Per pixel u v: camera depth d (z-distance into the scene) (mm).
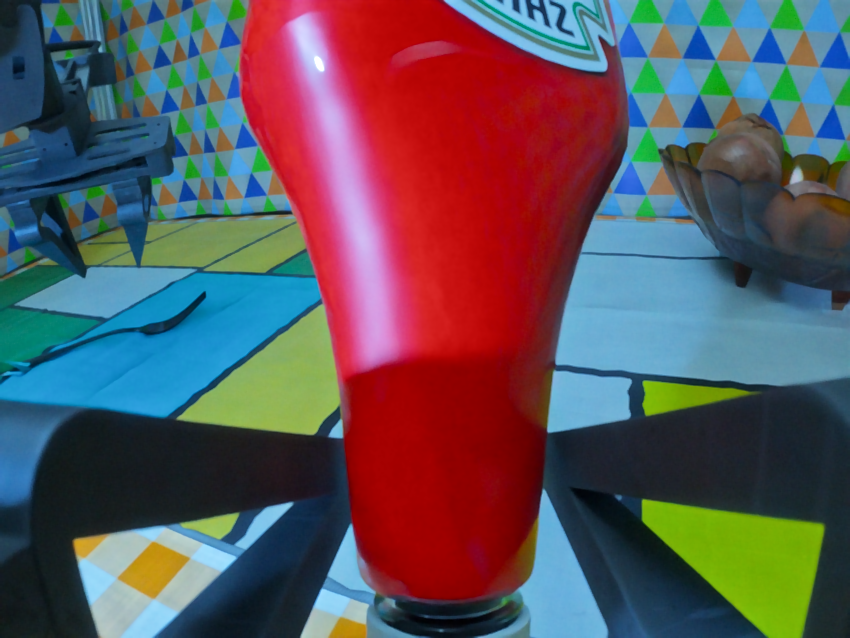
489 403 75
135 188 315
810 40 484
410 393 73
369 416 75
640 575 61
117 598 184
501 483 75
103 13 831
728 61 543
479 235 75
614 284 447
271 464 61
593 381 309
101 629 169
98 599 183
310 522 77
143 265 662
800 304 375
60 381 368
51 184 292
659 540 67
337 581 193
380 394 75
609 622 62
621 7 554
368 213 73
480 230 75
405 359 74
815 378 279
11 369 387
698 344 336
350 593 187
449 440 73
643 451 54
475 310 75
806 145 539
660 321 372
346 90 69
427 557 71
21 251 800
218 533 219
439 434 73
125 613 177
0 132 245
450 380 73
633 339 352
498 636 72
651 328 364
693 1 528
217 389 340
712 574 173
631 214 660
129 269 653
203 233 797
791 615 148
